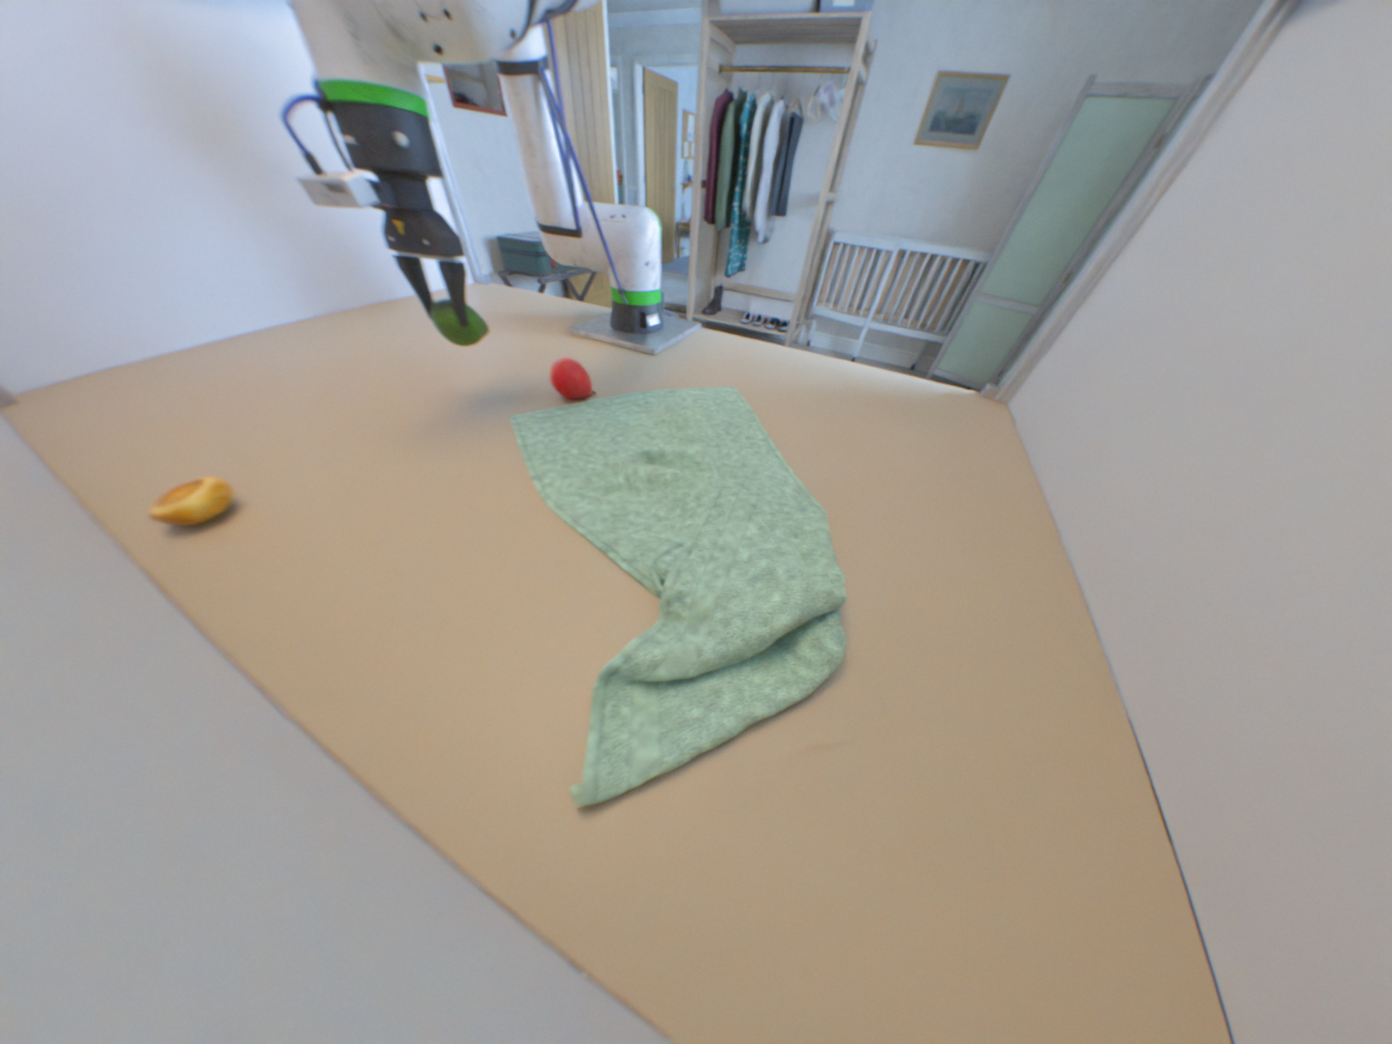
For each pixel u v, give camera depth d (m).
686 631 0.326
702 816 0.245
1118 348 0.508
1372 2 0.295
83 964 0.061
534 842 0.228
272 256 0.800
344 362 0.721
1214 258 0.395
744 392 0.738
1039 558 0.451
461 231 1.142
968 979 0.196
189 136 0.633
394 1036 0.092
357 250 0.936
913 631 0.362
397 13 0.290
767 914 0.212
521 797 0.245
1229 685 0.250
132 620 0.224
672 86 4.307
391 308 0.993
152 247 0.646
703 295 3.326
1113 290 0.567
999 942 0.207
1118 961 0.202
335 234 0.884
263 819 0.141
